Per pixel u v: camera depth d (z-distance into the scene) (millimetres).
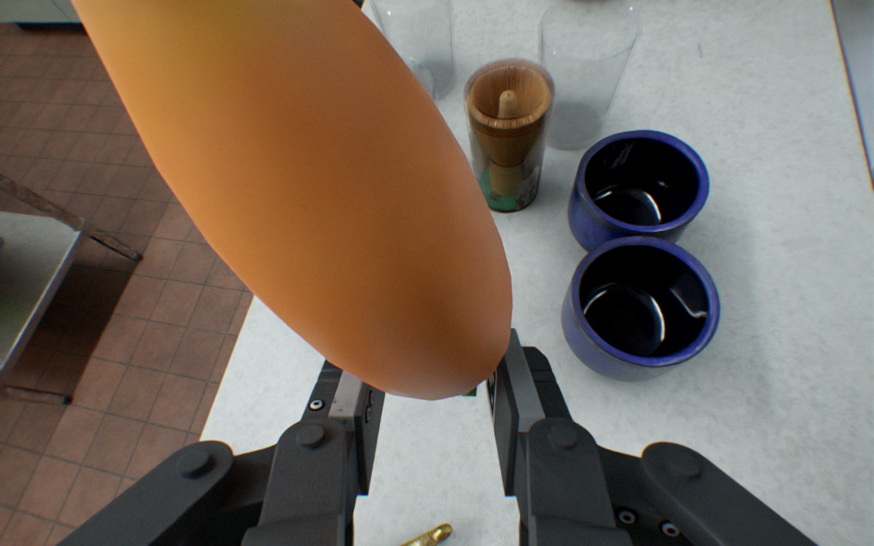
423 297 59
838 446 279
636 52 439
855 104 379
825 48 407
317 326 60
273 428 337
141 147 1824
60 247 1333
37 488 1289
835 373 296
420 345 66
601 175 355
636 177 354
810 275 325
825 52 405
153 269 1555
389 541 294
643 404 306
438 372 75
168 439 1292
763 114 387
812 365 300
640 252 291
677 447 76
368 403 94
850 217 338
